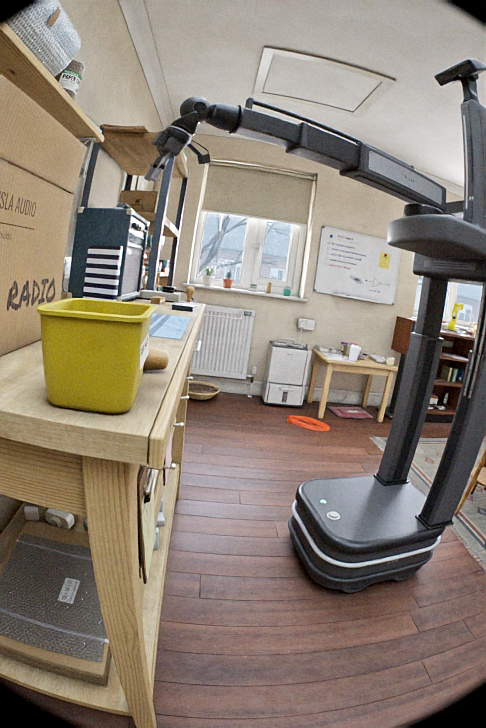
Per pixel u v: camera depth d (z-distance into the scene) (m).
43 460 0.308
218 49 1.583
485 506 1.706
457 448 1.081
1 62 0.393
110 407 0.297
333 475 2.081
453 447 1.103
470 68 0.739
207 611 0.997
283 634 0.919
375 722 0.519
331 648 0.852
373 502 1.320
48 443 0.271
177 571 1.176
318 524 1.171
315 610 1.036
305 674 0.745
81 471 0.312
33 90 0.552
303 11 1.115
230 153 3.001
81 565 0.808
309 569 1.192
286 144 0.843
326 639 0.894
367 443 2.604
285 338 3.291
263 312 3.319
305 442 2.525
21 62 0.417
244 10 1.164
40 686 0.416
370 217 3.200
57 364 0.280
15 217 0.381
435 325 1.357
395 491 1.410
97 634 0.591
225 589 1.117
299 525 1.296
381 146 2.726
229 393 3.407
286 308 3.325
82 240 1.047
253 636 0.904
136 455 0.278
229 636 0.895
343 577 1.087
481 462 1.586
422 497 1.360
